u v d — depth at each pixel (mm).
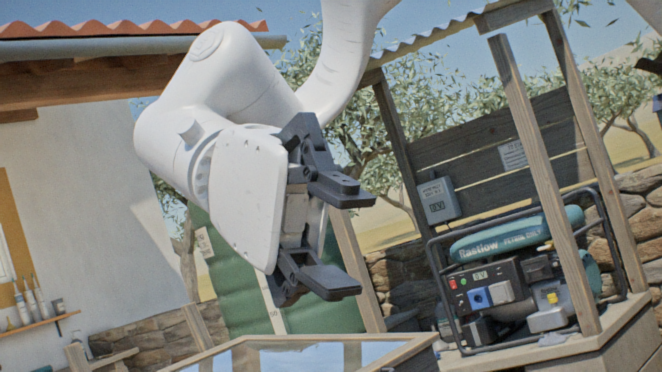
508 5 3588
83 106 6645
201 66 795
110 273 6417
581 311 3274
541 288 3584
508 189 4126
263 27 5068
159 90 4777
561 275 3586
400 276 4587
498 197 4161
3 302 5656
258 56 810
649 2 904
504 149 4108
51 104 4264
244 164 679
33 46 3640
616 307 3659
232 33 799
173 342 5591
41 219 6075
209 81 789
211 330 5395
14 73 4218
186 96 791
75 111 6571
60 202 6242
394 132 4386
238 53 793
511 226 3574
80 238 6294
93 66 4778
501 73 3320
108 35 4415
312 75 904
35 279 5900
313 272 636
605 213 3929
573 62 3850
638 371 3519
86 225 6368
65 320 5999
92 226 6408
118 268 6488
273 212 653
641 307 3690
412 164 4396
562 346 3304
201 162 733
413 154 4384
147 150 795
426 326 4529
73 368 2035
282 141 666
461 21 3366
